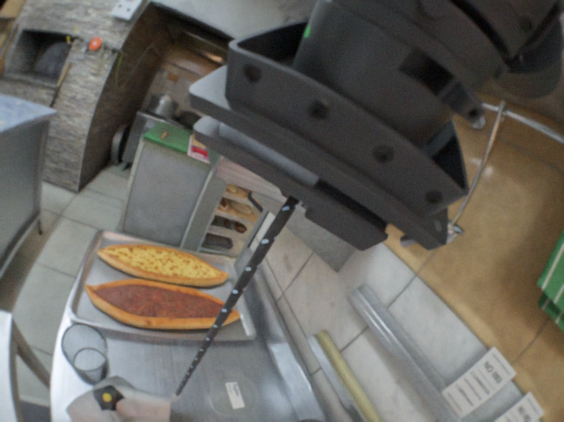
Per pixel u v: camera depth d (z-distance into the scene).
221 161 0.187
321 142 0.059
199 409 0.257
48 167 1.178
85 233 1.247
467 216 0.242
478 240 0.220
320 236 0.335
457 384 0.160
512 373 0.106
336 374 0.305
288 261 0.545
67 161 1.284
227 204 1.919
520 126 0.173
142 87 2.356
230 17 1.357
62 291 0.778
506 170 0.196
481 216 0.223
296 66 0.056
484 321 0.180
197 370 0.328
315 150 0.061
